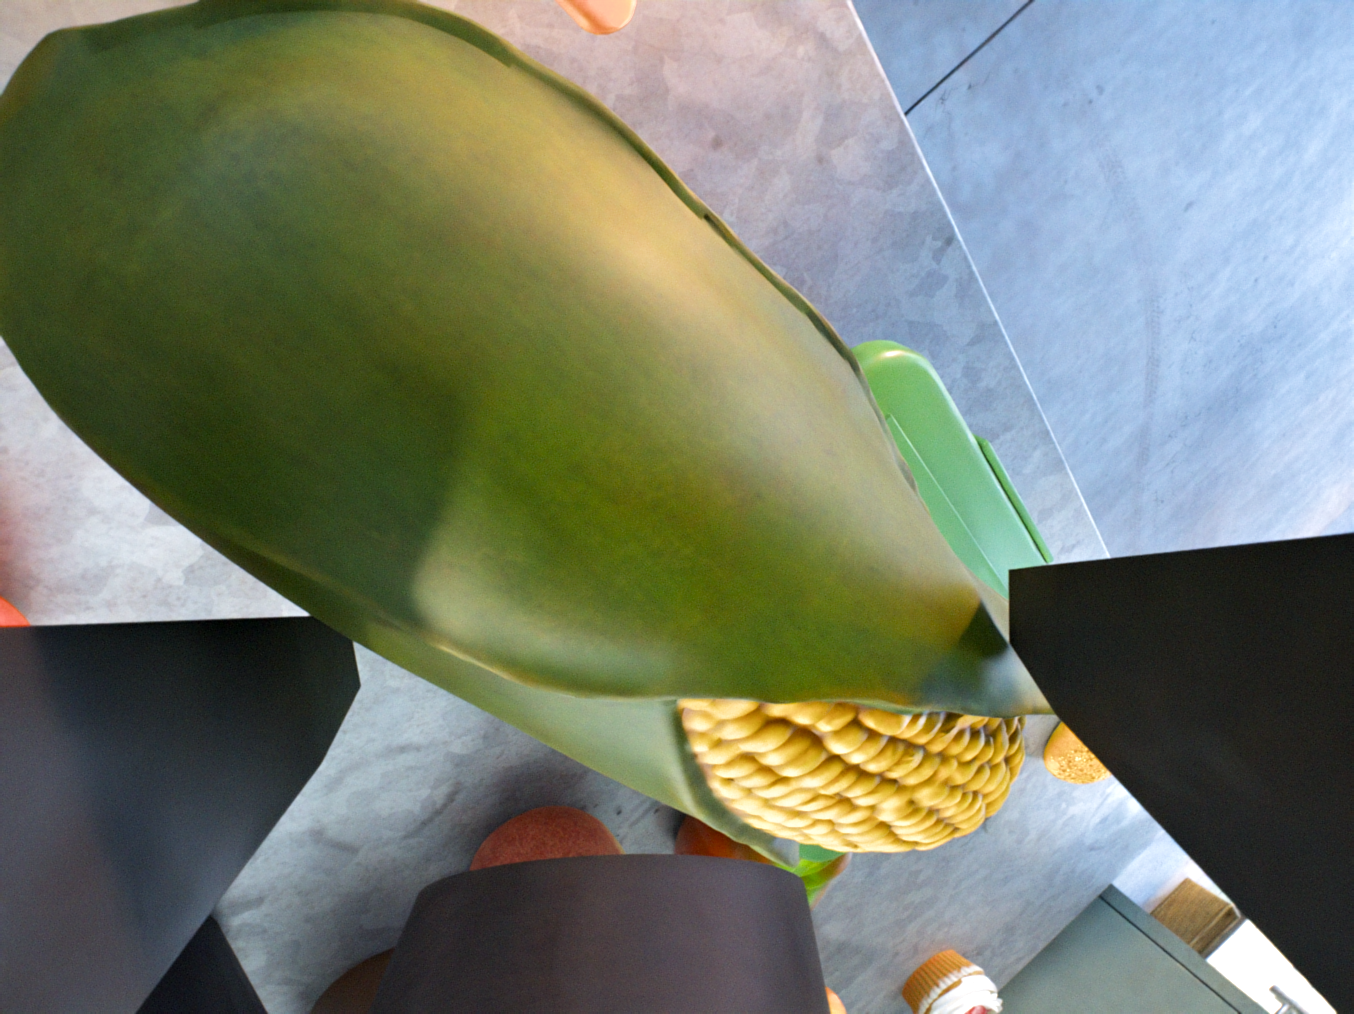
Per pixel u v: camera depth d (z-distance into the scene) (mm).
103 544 276
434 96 73
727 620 86
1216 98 1775
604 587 81
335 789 367
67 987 70
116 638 76
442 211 71
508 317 74
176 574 292
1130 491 2343
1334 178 2104
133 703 78
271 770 96
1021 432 473
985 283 1713
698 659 87
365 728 359
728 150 314
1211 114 1790
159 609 295
